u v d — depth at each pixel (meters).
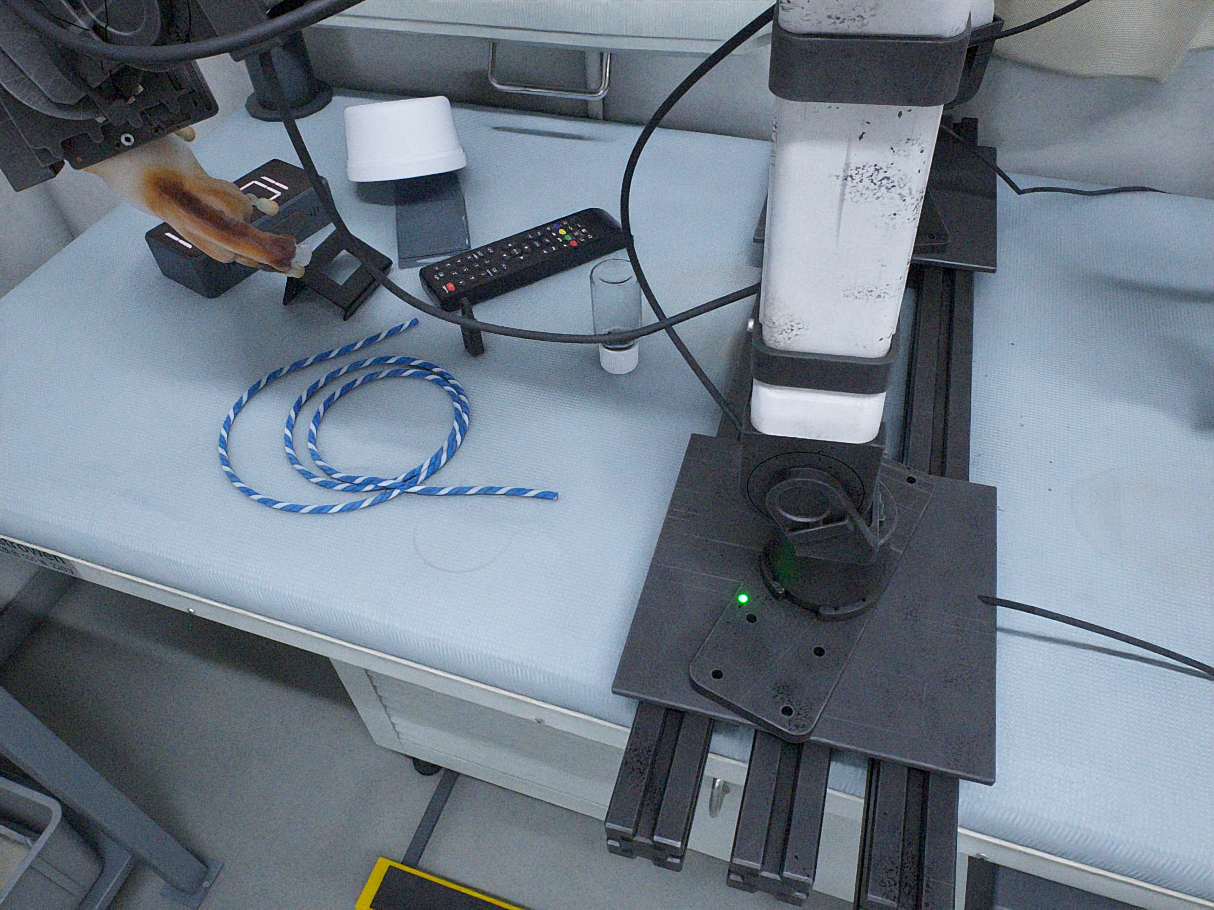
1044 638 0.537
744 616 0.492
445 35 0.887
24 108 0.423
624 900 1.284
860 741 0.451
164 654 1.594
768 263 0.345
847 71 0.272
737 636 0.483
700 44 0.821
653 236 0.840
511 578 0.584
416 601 0.577
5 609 1.578
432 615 0.570
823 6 0.260
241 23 0.295
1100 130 0.879
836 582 0.465
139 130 0.454
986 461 0.634
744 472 0.415
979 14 0.640
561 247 0.799
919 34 0.262
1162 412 0.659
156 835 1.197
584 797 1.178
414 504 0.631
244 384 0.725
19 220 1.450
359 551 0.605
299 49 1.010
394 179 0.841
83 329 0.784
